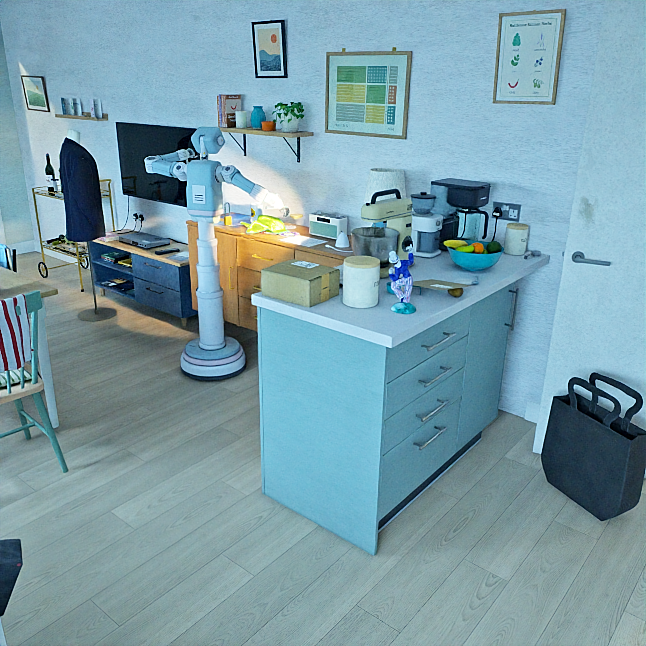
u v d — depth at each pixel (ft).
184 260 14.267
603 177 8.228
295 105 11.897
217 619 6.792
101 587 7.195
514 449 10.054
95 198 14.184
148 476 9.222
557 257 9.866
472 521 8.380
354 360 7.048
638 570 7.575
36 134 19.121
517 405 11.041
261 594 7.132
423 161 10.916
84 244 18.024
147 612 6.867
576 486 8.683
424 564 7.616
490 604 7.044
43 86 17.924
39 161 19.452
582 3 8.673
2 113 19.343
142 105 15.459
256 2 12.313
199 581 7.303
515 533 8.168
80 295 16.883
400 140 11.094
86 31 16.096
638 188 8.100
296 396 7.846
